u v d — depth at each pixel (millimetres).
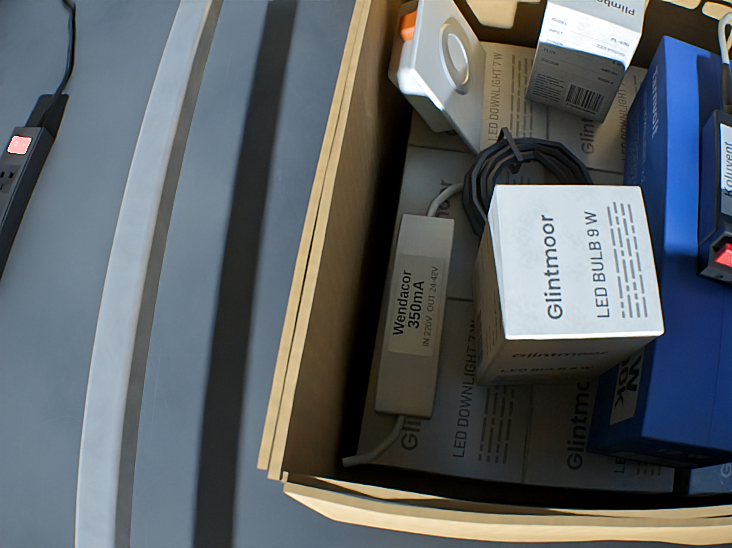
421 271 348
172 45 431
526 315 241
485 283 305
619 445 275
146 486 470
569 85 383
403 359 330
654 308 238
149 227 373
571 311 240
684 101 302
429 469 330
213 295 530
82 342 522
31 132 584
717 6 345
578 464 324
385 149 439
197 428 487
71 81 645
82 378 509
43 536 454
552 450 328
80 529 304
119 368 339
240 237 549
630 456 304
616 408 289
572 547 429
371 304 467
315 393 255
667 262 269
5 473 477
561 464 325
